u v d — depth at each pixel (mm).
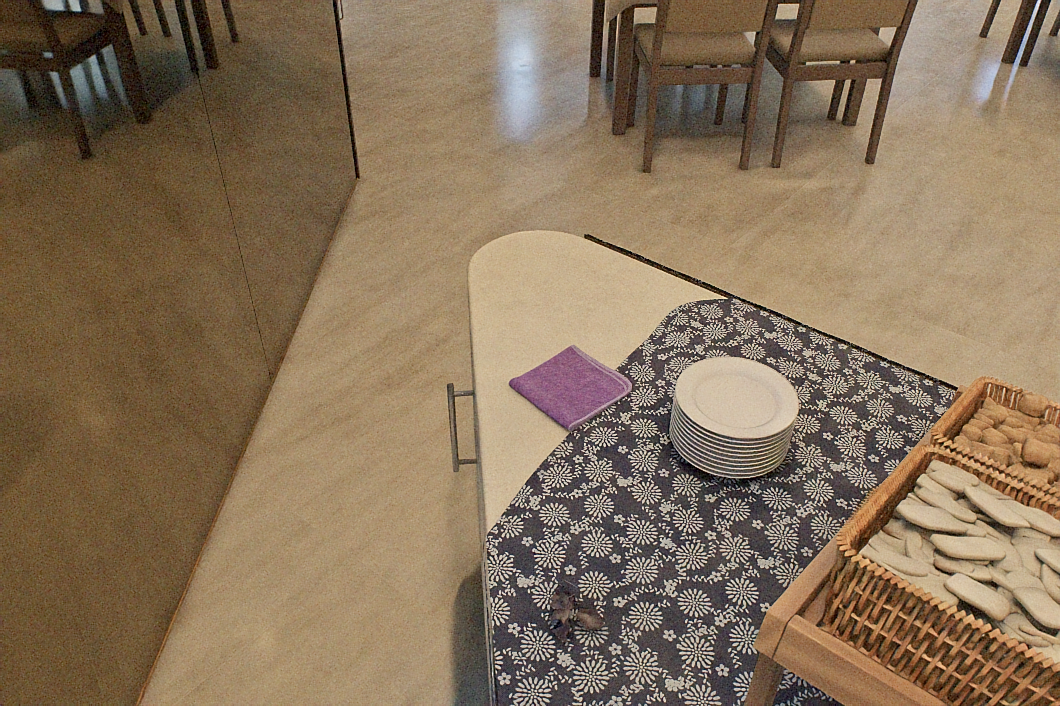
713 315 1399
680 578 1002
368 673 1827
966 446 939
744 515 1075
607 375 1271
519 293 1449
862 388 1262
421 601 1966
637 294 1448
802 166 3642
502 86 4297
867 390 1259
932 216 3323
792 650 670
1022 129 3936
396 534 2114
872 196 3443
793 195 3447
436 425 2413
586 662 918
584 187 3490
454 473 2272
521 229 3234
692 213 3332
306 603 1960
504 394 1252
